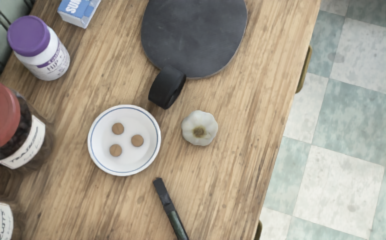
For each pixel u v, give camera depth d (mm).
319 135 1488
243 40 712
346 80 1535
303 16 719
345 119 1499
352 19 1594
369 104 1510
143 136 670
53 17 734
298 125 1499
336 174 1452
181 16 713
